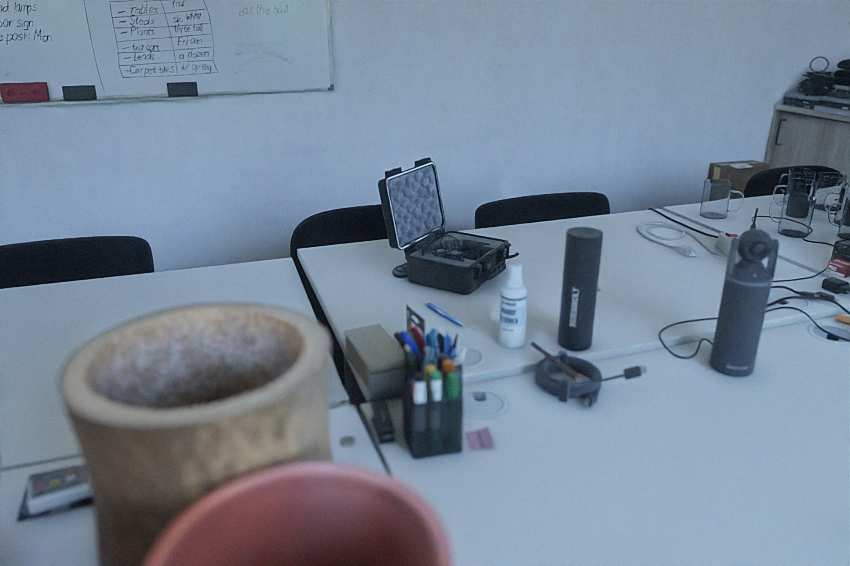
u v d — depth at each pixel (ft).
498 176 10.577
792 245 6.041
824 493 3.079
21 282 5.653
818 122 10.877
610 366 4.178
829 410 3.712
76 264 5.778
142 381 2.634
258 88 8.990
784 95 11.423
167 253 9.500
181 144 9.025
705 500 3.039
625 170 11.225
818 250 5.914
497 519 2.932
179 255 9.560
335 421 3.646
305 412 2.242
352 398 4.852
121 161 8.883
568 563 2.698
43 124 8.458
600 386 3.862
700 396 3.851
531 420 3.635
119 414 2.017
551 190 10.949
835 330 4.620
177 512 2.116
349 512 2.162
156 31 8.391
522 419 3.644
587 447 3.409
